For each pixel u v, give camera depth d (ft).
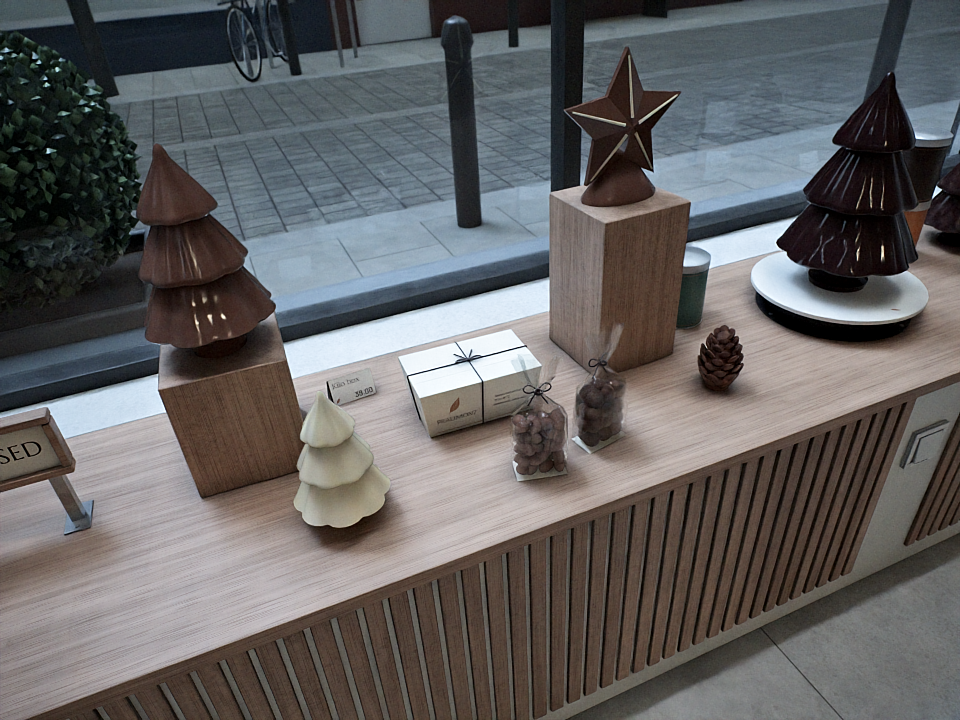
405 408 3.529
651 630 3.654
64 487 2.856
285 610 2.507
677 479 2.993
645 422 3.317
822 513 3.723
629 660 3.683
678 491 3.065
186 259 2.572
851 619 4.215
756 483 3.313
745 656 4.047
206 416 2.836
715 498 3.217
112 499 3.071
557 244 3.609
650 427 3.282
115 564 2.744
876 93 3.481
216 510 2.973
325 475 2.622
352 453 2.668
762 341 3.876
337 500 2.678
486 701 3.308
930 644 4.043
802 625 4.199
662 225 3.302
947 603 4.271
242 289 2.765
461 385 3.183
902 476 3.945
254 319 2.781
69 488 2.878
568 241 3.494
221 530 2.869
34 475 2.770
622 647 3.579
